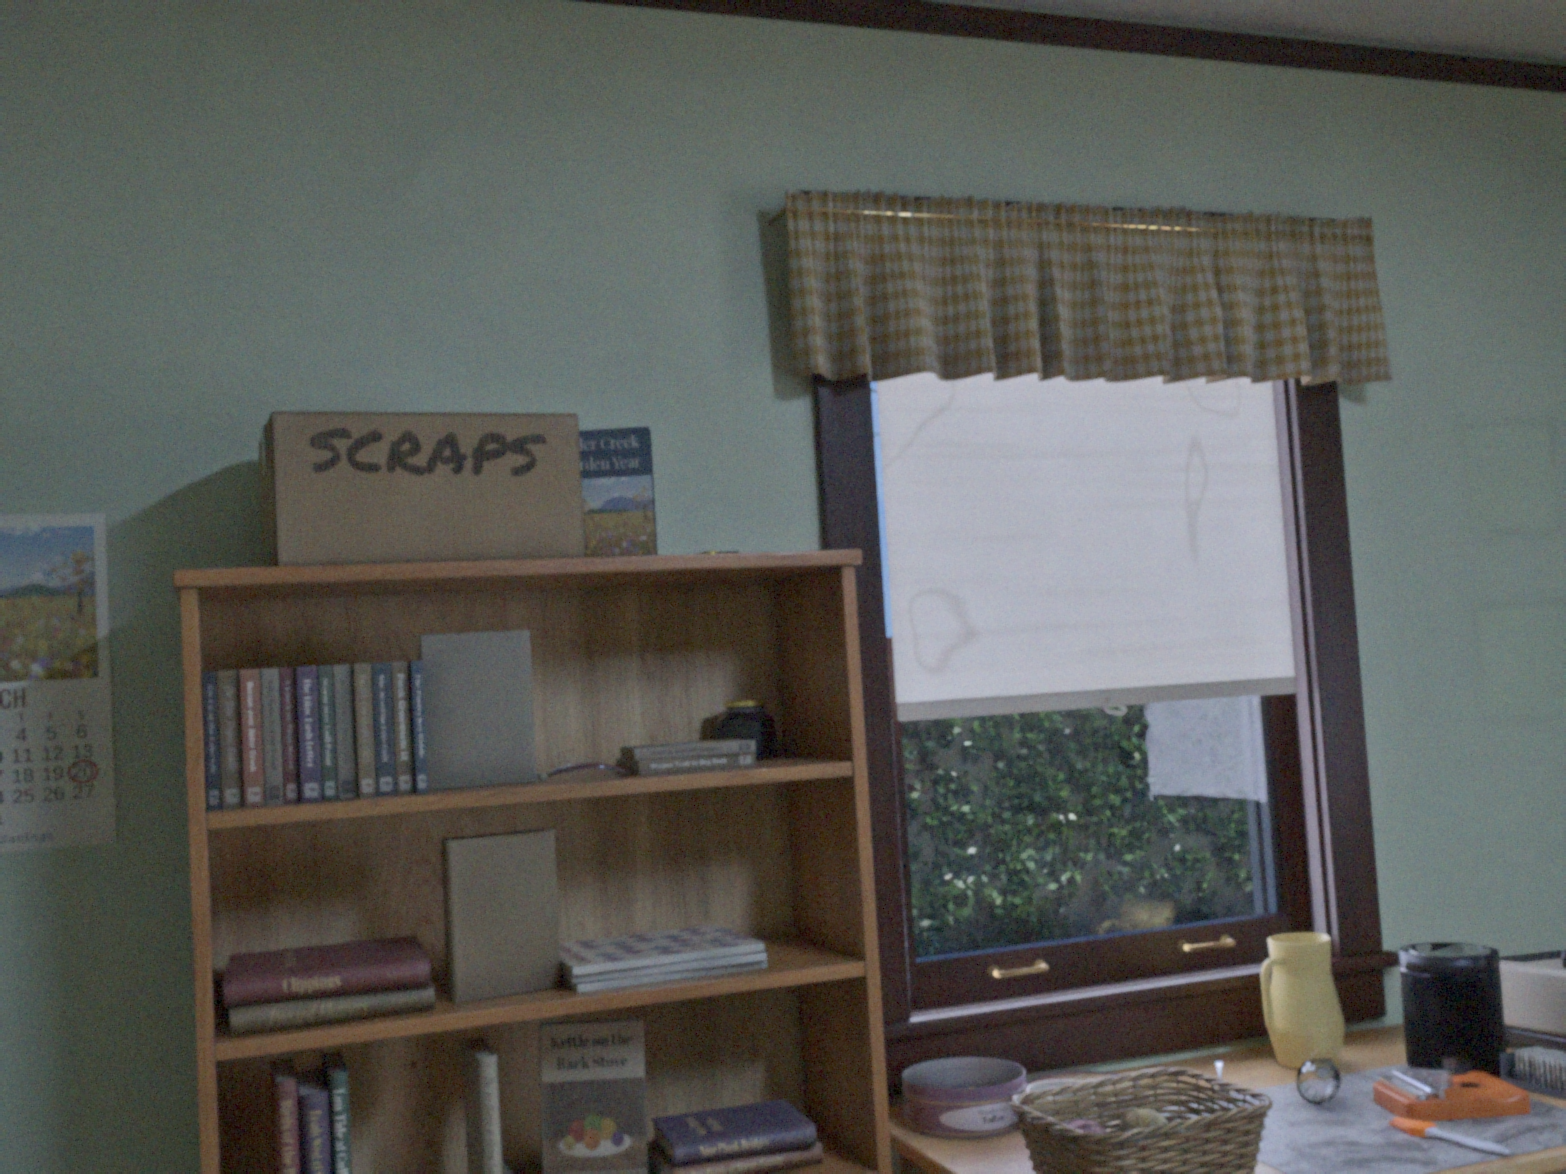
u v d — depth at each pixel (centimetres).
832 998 231.5
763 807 245.6
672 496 247.6
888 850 253.2
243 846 219.3
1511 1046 263.6
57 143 220.8
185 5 228.1
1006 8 275.0
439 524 204.2
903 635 260.7
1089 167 278.3
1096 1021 264.1
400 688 206.8
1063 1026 262.0
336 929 222.7
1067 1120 214.7
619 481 231.8
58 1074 212.1
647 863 238.7
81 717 216.0
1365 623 291.3
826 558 220.0
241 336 227.3
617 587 240.3
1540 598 306.0
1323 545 286.7
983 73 272.4
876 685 254.6
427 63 239.5
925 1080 247.4
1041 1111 213.5
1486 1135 217.3
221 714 199.1
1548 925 300.6
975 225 260.4
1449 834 294.3
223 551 224.3
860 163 263.1
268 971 198.7
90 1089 213.3
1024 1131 207.9
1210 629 281.2
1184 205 273.9
